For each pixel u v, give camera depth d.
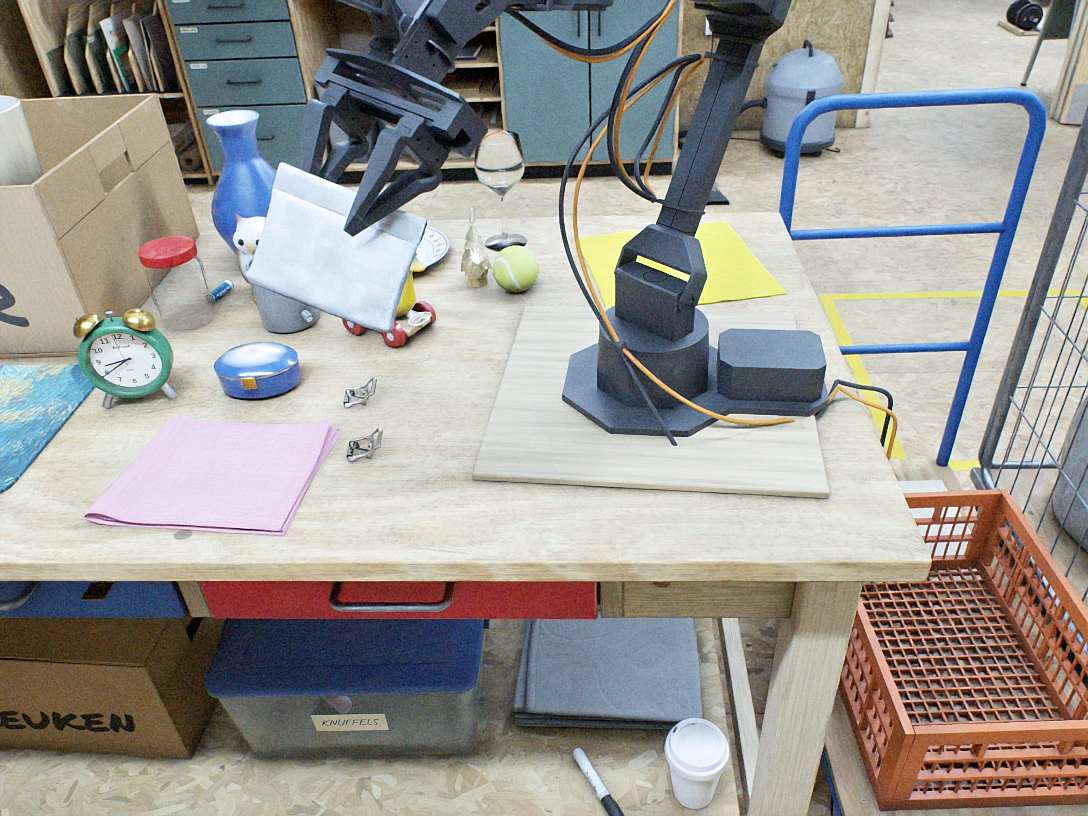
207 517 0.861
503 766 1.331
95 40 3.885
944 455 1.943
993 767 1.354
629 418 0.946
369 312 0.638
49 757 1.379
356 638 1.287
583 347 1.088
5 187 1.009
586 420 0.961
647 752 1.339
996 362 2.599
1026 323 1.714
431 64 0.616
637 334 0.949
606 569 0.804
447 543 0.825
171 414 1.024
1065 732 1.199
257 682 1.232
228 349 1.141
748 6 0.813
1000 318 2.805
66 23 3.994
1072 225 3.348
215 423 0.993
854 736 1.419
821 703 0.971
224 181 1.269
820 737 1.009
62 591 0.938
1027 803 1.305
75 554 0.836
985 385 2.504
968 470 2.202
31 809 1.308
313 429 0.969
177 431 0.976
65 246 1.067
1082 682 1.528
